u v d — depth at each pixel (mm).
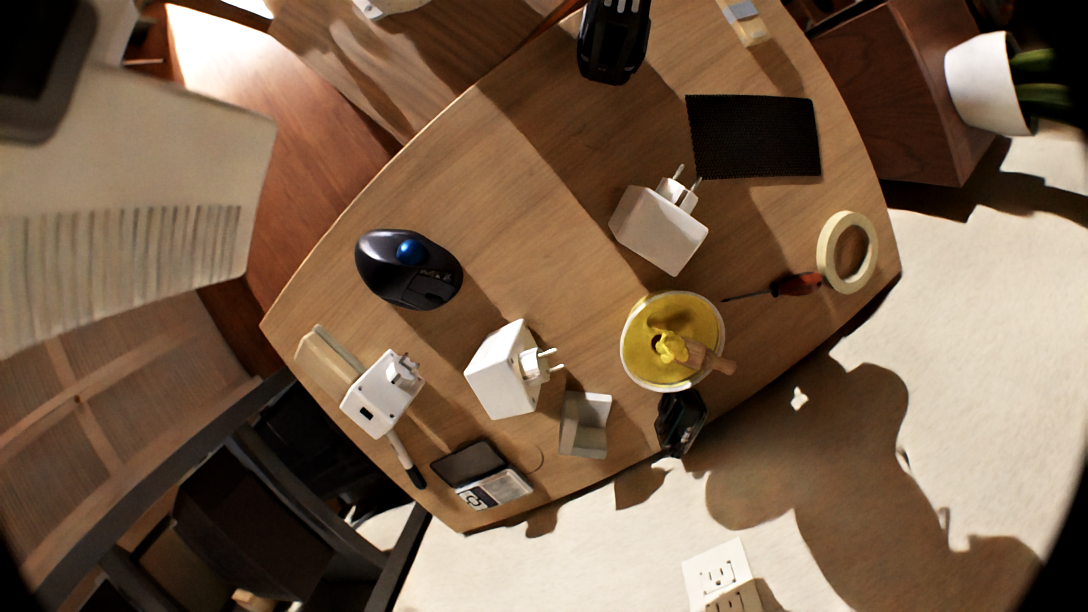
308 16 389
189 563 691
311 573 429
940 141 226
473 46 396
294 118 1143
